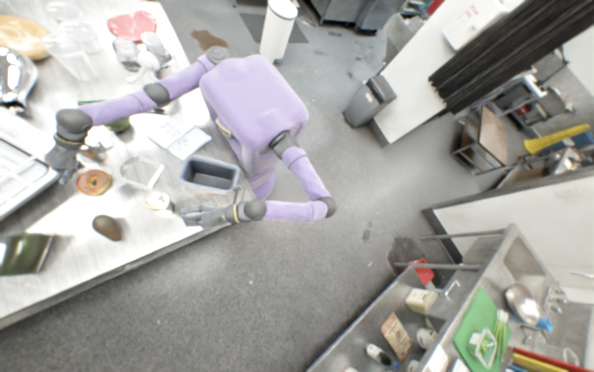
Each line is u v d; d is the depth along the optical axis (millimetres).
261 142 780
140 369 1189
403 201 2542
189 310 1371
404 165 2808
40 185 628
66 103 801
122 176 742
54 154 566
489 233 1802
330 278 1824
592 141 4168
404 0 3337
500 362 1040
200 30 2295
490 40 1518
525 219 1794
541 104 4757
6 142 655
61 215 677
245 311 1489
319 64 2907
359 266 1978
